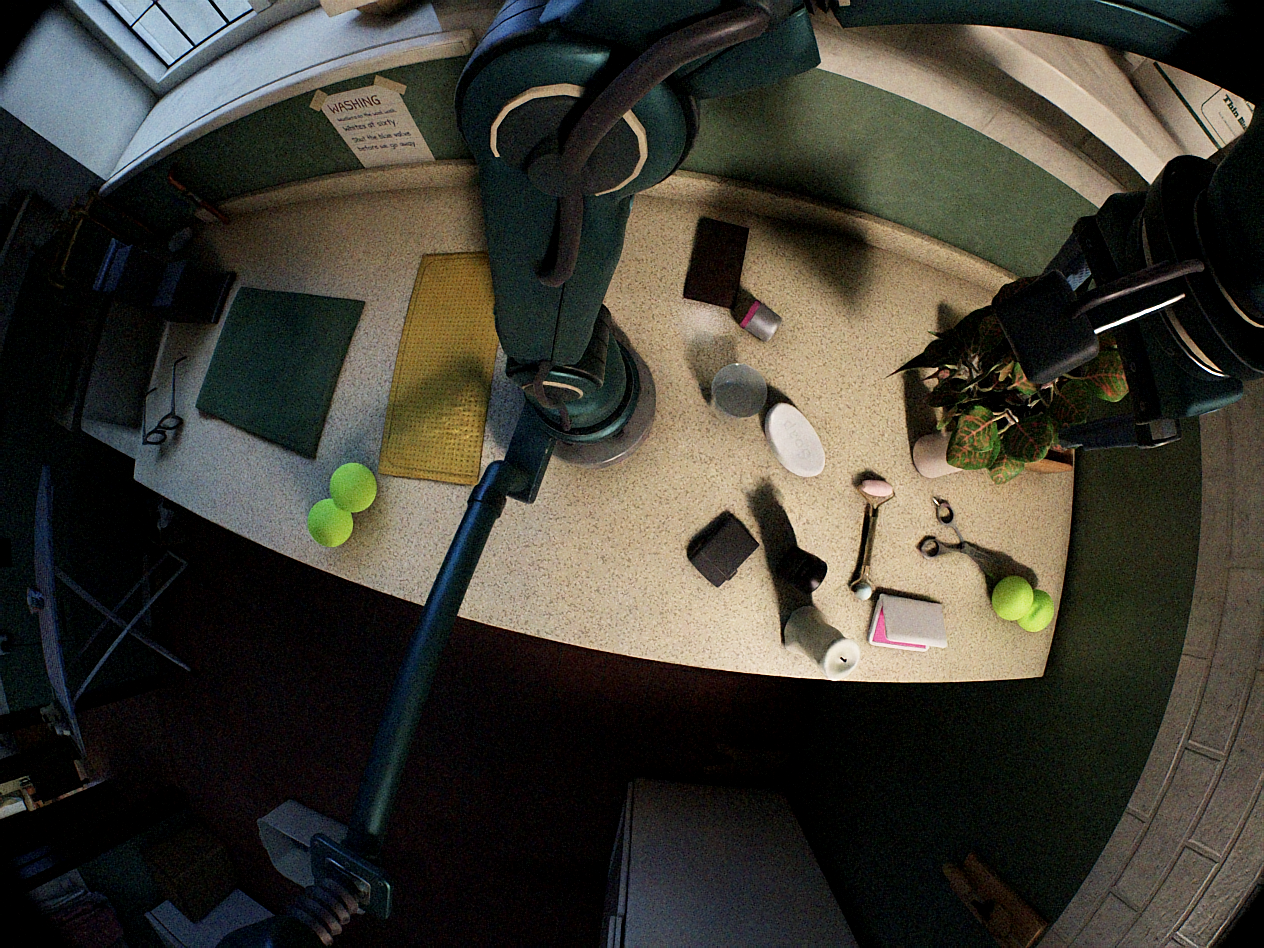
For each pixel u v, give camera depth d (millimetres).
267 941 55
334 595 1387
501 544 503
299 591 1389
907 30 211
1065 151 241
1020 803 399
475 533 323
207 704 1335
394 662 1361
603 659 1356
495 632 1369
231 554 1407
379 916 156
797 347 520
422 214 551
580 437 411
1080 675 395
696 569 497
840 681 1198
